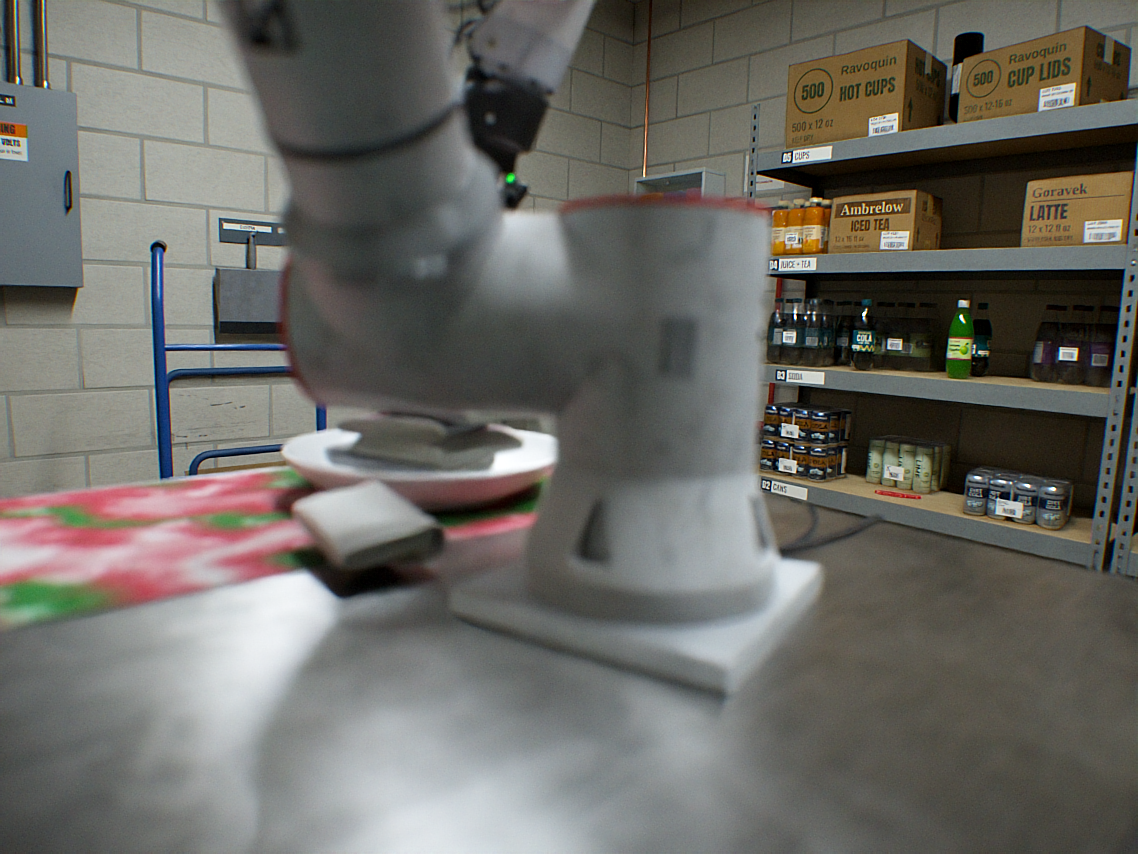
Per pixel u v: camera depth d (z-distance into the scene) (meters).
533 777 0.277
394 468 0.645
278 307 2.626
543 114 0.633
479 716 0.319
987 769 0.286
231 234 2.551
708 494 0.388
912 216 2.319
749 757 0.293
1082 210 1.947
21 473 2.239
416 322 0.380
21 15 2.081
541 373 0.393
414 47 0.303
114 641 0.375
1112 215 1.894
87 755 0.277
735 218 0.372
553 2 0.578
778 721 0.321
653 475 0.384
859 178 2.829
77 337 2.294
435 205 0.354
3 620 0.390
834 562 0.539
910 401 2.773
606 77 3.570
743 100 3.211
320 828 0.244
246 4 0.275
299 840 0.238
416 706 0.325
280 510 0.629
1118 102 1.825
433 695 0.335
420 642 0.389
